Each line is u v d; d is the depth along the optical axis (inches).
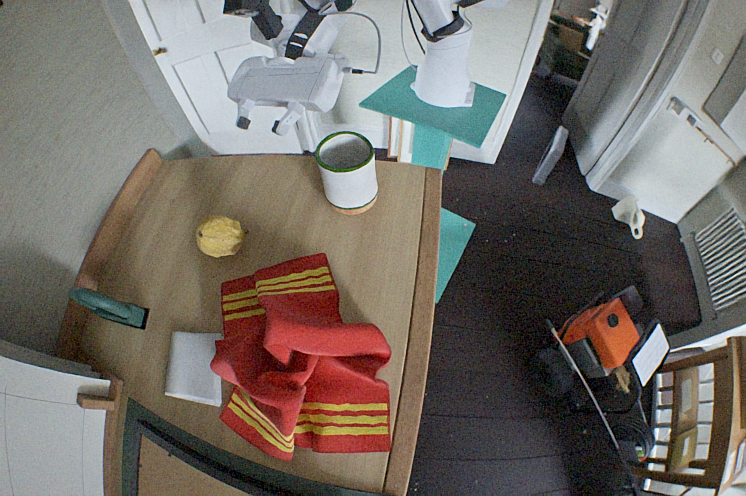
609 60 41.84
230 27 33.97
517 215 58.02
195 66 41.92
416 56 43.17
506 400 41.24
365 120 61.09
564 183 62.87
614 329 29.09
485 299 49.70
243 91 12.62
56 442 5.16
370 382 11.63
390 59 44.77
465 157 65.44
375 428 10.87
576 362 37.35
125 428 9.93
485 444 38.02
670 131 33.68
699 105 22.33
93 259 13.79
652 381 37.91
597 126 54.76
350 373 11.85
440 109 24.25
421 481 35.83
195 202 17.11
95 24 6.65
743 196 23.83
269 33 9.83
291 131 60.83
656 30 19.77
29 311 7.86
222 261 14.89
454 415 40.83
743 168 21.65
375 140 65.94
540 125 74.71
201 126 59.66
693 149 32.70
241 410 11.15
